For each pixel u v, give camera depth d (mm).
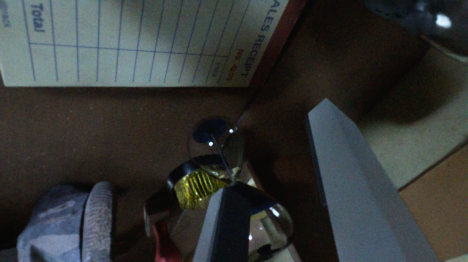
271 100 269
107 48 154
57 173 224
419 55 323
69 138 202
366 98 349
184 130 250
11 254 249
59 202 212
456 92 307
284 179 342
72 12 134
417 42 300
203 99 230
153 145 247
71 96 178
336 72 279
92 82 166
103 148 224
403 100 351
